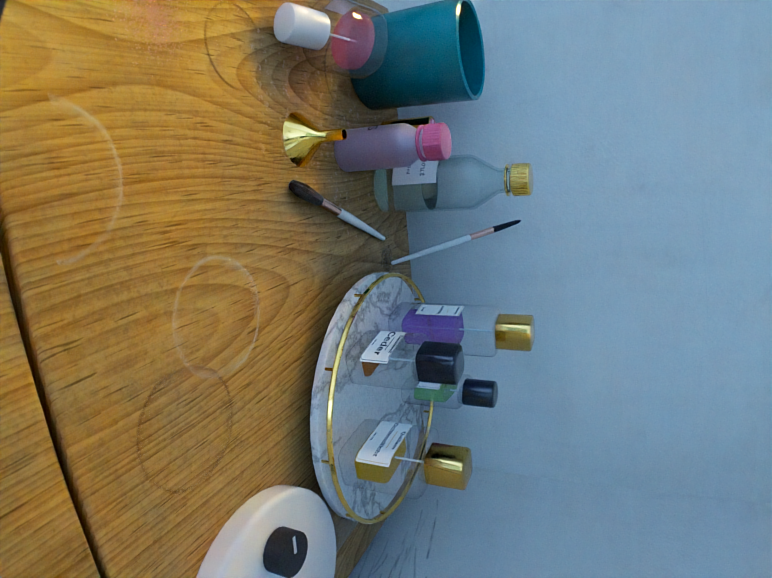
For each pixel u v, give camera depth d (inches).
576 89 18.62
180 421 9.97
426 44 14.56
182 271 10.01
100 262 8.31
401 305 18.22
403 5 20.40
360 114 16.80
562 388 21.81
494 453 23.99
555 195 19.94
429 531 20.54
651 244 18.92
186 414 10.12
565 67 18.57
